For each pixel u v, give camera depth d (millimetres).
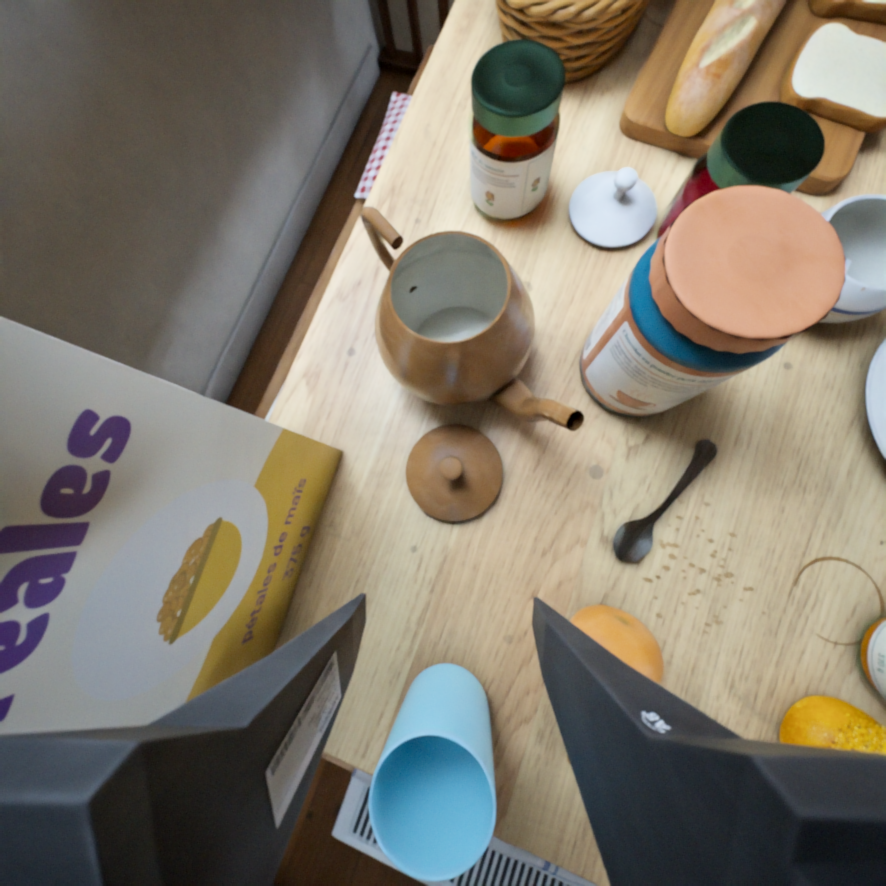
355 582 313
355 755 290
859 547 290
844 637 280
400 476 326
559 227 357
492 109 261
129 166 728
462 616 302
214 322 1038
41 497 115
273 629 297
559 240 355
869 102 323
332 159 1260
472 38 406
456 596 305
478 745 202
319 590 314
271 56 936
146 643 172
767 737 272
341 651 93
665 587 295
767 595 288
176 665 196
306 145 1144
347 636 96
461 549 311
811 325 174
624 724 64
